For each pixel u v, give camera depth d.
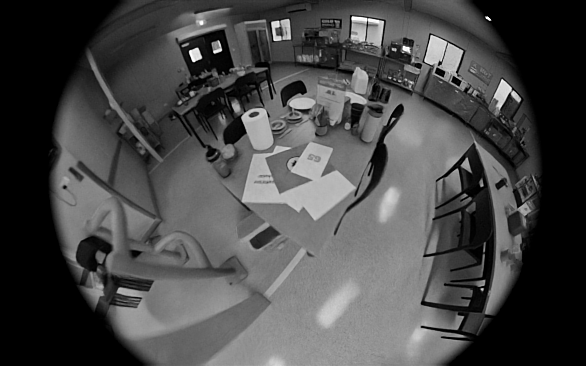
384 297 0.763
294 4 2.847
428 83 2.403
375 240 1.094
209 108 1.991
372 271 0.932
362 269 0.959
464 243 0.520
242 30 3.404
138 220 0.985
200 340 0.178
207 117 1.811
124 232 0.272
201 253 0.778
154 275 0.298
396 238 1.066
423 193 1.291
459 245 0.545
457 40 1.023
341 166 0.720
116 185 0.752
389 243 1.052
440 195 1.230
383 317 0.645
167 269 0.383
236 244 1.172
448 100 2.198
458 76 1.628
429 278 0.739
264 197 0.645
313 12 2.901
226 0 1.492
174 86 3.183
